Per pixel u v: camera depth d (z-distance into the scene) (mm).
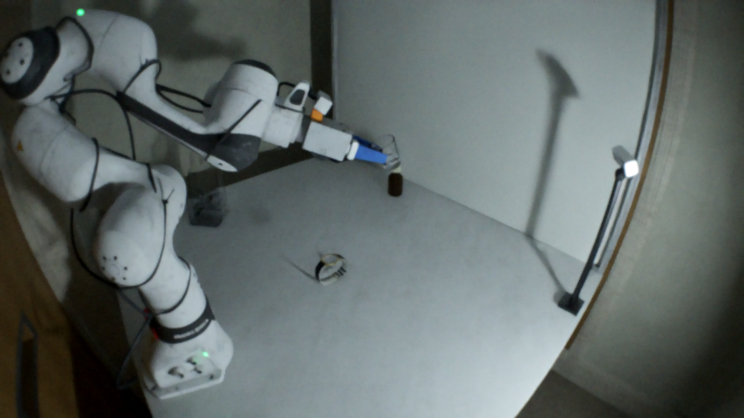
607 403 1062
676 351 805
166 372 505
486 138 1018
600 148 750
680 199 740
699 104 612
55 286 663
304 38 1663
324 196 1227
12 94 254
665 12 474
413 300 783
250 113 482
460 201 1181
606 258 803
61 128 344
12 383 260
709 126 604
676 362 804
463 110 1046
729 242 612
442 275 860
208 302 573
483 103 982
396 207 1163
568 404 1108
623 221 735
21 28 395
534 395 1180
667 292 825
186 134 445
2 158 463
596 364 1110
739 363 563
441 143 1160
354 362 627
